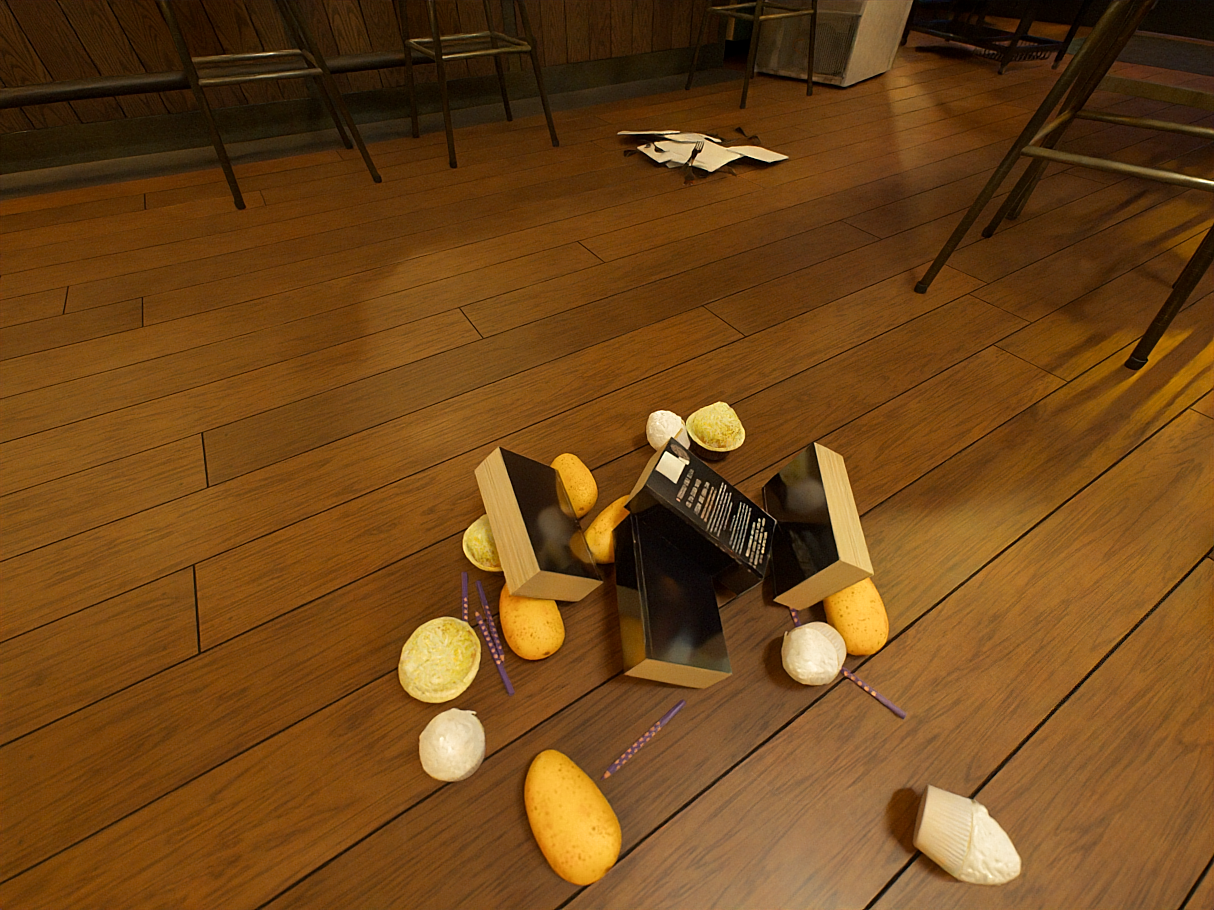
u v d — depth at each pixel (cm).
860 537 56.7
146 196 150.5
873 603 56.3
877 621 55.3
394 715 53.6
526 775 49.8
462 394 88.9
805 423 83.4
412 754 51.1
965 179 155.5
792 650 52.3
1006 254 122.5
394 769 50.2
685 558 59.4
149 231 134.4
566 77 229.1
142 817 47.9
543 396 88.4
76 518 71.4
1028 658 57.2
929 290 111.6
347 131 194.1
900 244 126.8
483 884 44.3
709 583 58.9
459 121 202.6
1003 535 68.3
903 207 142.0
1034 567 65.0
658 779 49.5
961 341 98.6
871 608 55.9
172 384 91.4
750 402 87.0
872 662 57.0
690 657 50.7
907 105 212.1
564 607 61.8
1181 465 76.5
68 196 150.0
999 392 88.2
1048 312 105.1
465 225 136.4
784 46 236.7
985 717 53.1
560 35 218.2
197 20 163.5
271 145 182.7
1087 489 73.5
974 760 50.5
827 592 57.5
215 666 57.3
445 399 88.1
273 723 53.2
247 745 51.8
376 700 54.6
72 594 63.5
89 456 79.5
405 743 51.8
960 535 68.4
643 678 56.0
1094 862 45.3
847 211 140.6
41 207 144.5
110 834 47.1
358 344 99.4
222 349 98.6
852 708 53.7
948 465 76.9
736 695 54.7
